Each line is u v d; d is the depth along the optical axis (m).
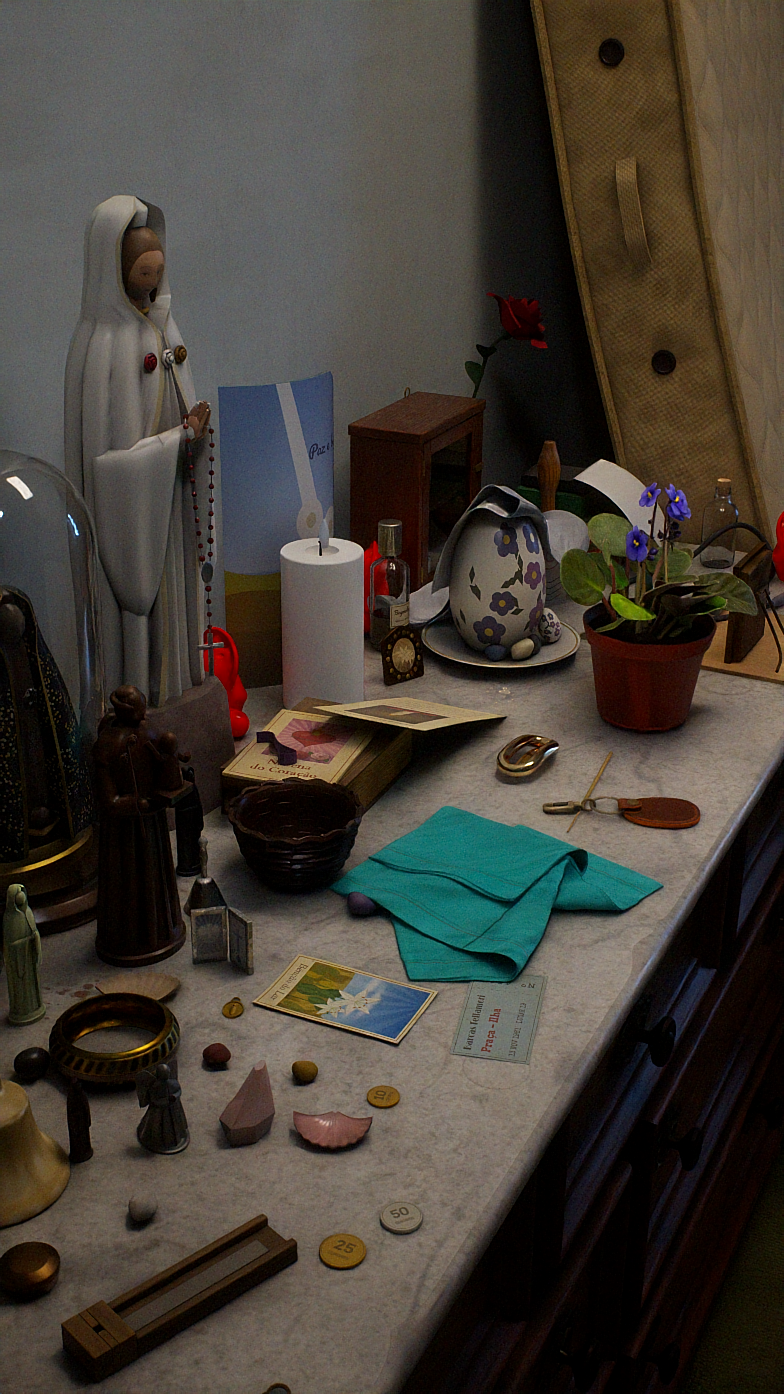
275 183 1.546
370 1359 0.799
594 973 1.112
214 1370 0.792
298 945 1.141
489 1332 1.061
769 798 1.664
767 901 1.683
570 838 1.287
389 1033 1.044
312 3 1.548
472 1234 0.880
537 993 1.088
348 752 1.323
